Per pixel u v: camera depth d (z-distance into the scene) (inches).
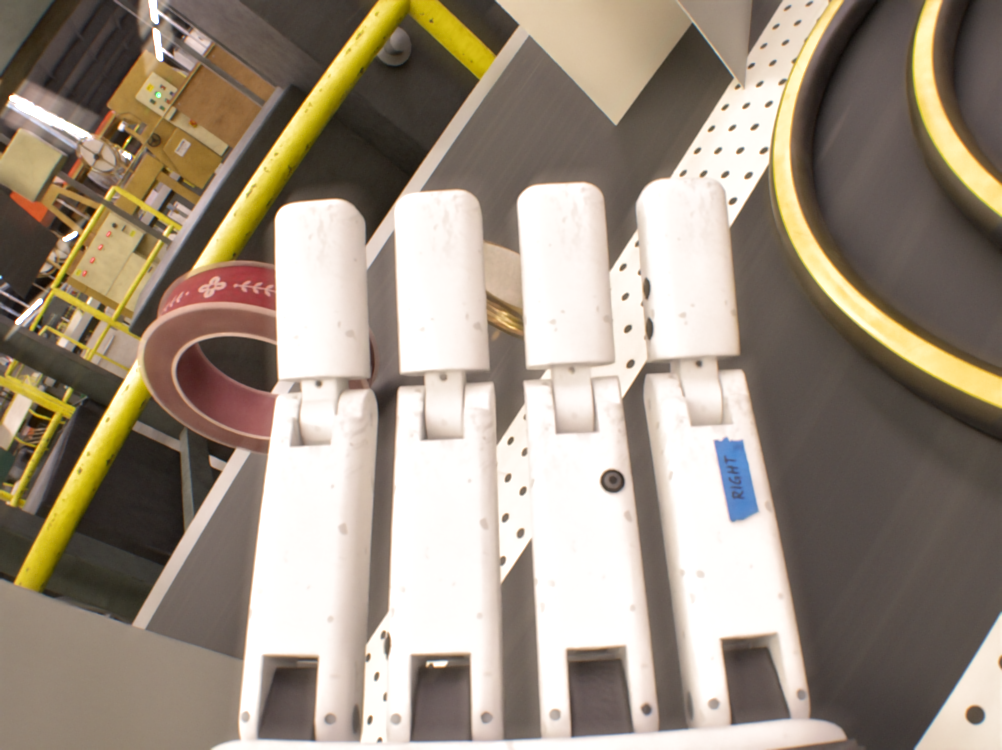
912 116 5.61
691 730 2.61
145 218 284.81
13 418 272.74
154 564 48.55
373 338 13.78
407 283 3.89
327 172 92.32
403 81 75.50
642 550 6.08
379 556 9.42
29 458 269.77
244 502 14.90
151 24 107.14
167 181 199.92
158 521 63.27
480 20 77.45
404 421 3.80
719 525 3.39
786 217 6.12
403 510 3.53
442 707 3.09
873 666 4.10
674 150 8.94
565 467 3.60
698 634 3.16
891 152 6.07
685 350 3.81
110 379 79.83
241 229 32.18
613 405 3.78
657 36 10.24
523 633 6.65
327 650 3.18
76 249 174.39
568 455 3.63
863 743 3.89
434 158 17.41
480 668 3.11
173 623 14.74
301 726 3.02
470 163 14.75
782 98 7.04
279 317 3.94
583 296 3.84
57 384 287.06
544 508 3.50
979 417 4.03
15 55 76.77
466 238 3.90
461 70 78.31
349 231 3.96
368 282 15.87
